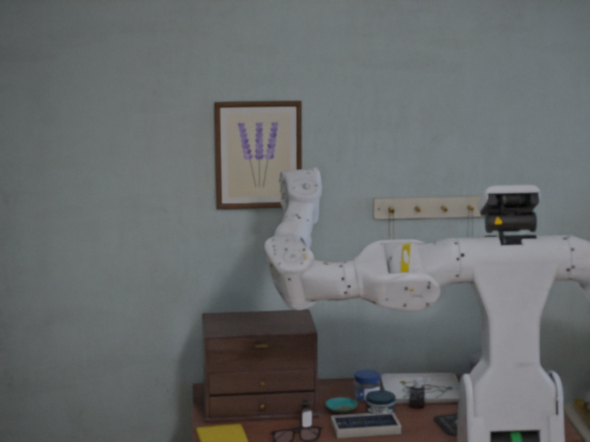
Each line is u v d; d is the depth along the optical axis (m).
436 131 3.661
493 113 3.662
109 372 3.745
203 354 3.583
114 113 3.573
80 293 3.684
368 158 3.662
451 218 3.724
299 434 3.349
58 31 3.510
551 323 3.824
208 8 3.528
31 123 3.561
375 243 2.970
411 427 3.444
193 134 3.605
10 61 3.518
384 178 3.680
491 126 3.671
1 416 3.749
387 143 3.657
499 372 2.933
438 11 3.583
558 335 3.834
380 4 3.565
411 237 3.727
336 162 3.657
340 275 2.922
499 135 3.679
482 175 3.702
